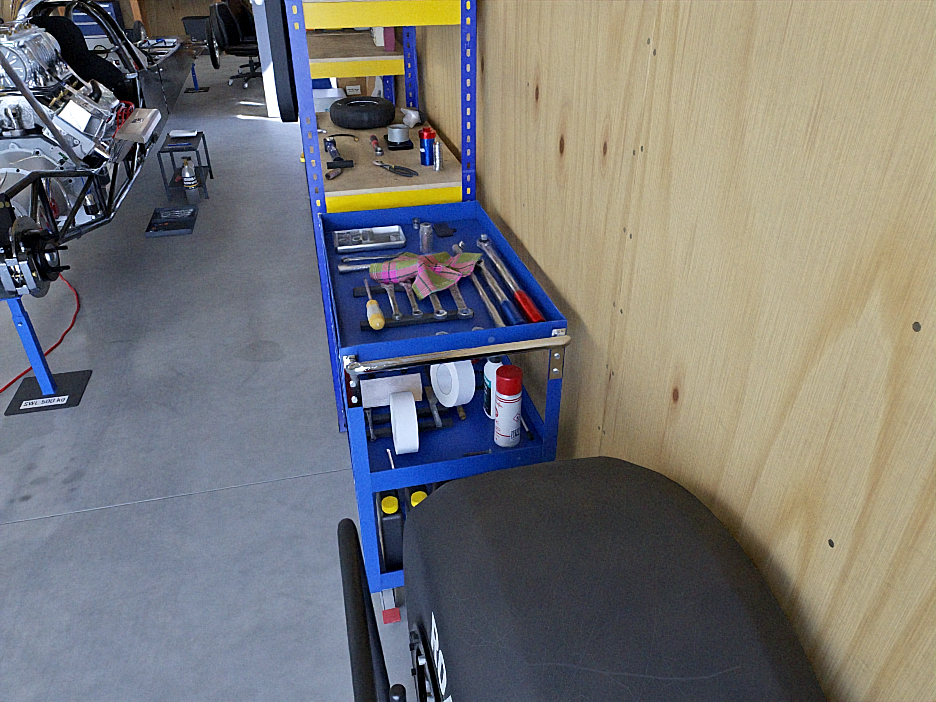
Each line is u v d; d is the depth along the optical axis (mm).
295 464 2329
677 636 755
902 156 639
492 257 1793
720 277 955
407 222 2049
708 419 1033
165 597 1866
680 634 757
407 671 1678
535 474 1029
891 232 662
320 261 2120
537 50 1550
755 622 780
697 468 1084
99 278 3579
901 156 640
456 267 1774
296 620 1803
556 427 1585
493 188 2069
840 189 719
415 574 994
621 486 961
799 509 850
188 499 2187
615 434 1390
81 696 1625
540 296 1575
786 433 857
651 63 1065
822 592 828
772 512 906
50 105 3167
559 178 1516
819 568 828
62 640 1754
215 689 1640
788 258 812
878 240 679
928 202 619
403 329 1515
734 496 990
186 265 3715
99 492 2215
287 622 1798
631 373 1279
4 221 2412
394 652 1722
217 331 3103
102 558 1982
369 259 1837
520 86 1700
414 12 1826
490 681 734
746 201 876
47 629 1781
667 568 818
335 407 2607
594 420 1494
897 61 632
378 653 1137
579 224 1436
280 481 2258
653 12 1040
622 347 1303
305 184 4895
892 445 694
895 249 660
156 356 2922
